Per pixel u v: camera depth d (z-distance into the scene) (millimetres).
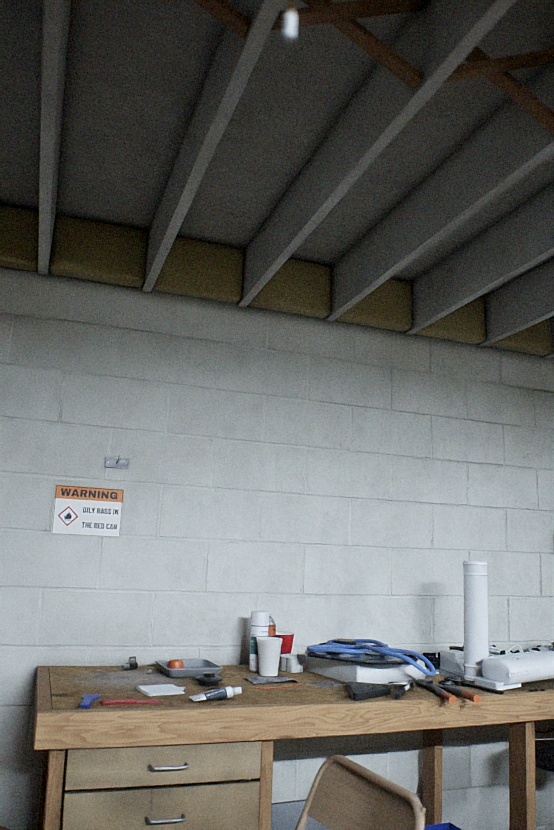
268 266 2427
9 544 2328
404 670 2258
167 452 2589
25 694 2252
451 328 3059
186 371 2678
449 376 3116
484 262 2523
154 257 2390
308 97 1839
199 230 2639
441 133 1971
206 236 2687
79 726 1633
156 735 1692
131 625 2419
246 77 1442
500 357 3243
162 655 2434
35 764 2218
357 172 1791
